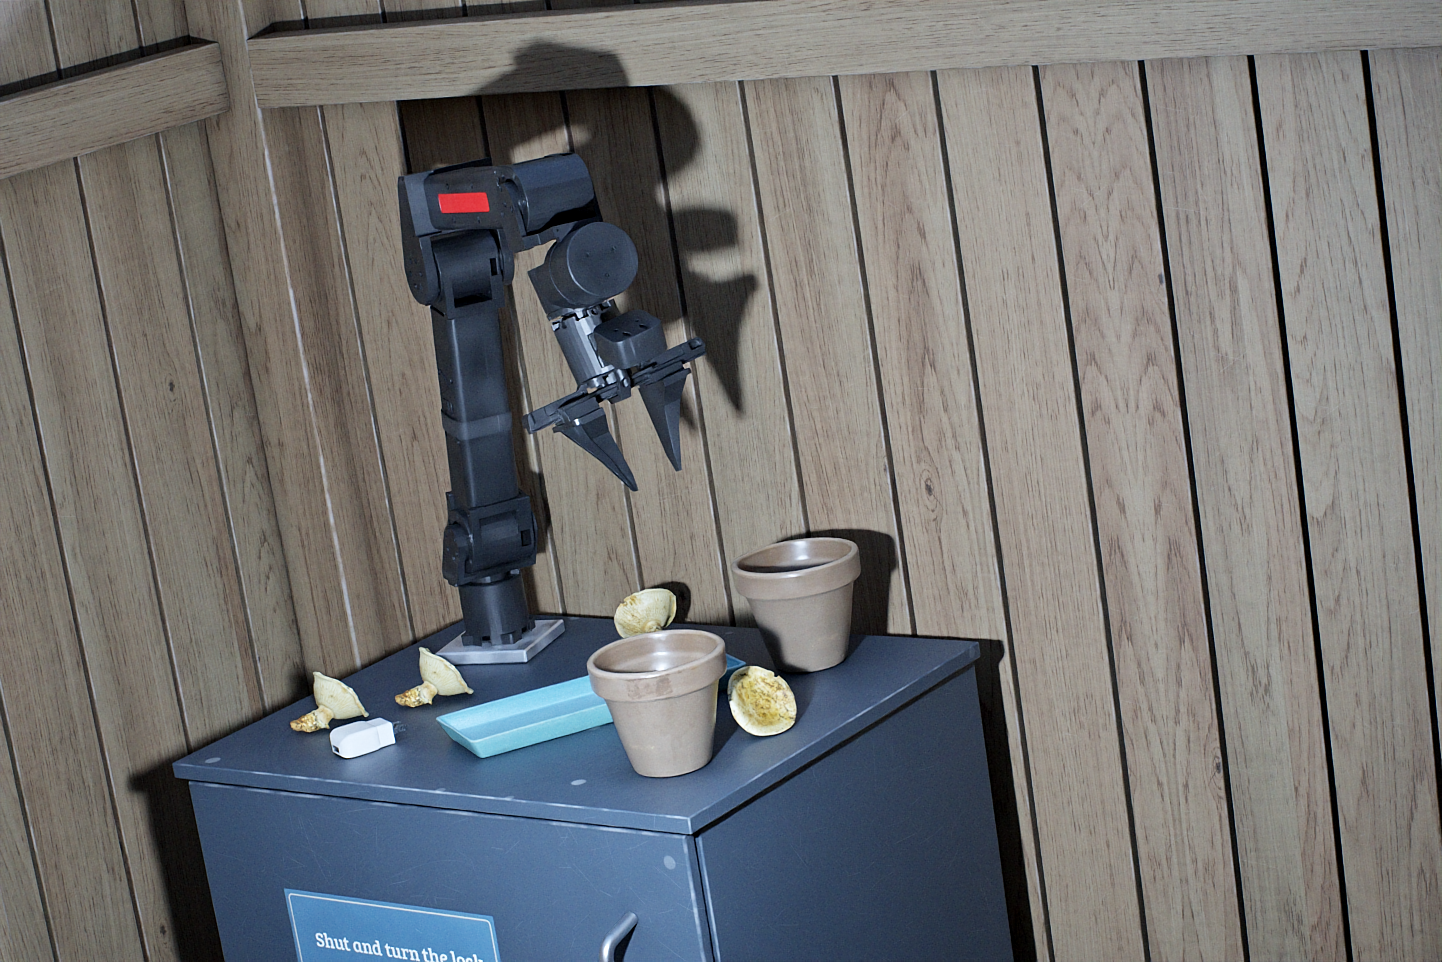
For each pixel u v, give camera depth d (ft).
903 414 10.227
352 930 9.816
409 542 11.562
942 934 9.963
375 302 11.339
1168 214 9.504
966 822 10.048
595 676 9.185
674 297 10.603
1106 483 9.878
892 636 10.488
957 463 10.163
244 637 11.611
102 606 11.081
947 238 9.956
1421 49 8.912
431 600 11.580
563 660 10.470
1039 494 10.025
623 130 10.532
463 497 10.421
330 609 11.677
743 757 9.328
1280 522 9.577
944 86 9.811
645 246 10.612
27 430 10.799
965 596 10.285
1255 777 9.866
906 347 10.151
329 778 9.688
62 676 10.947
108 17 11.020
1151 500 9.805
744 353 10.508
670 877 9.039
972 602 10.276
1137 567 9.898
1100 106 9.531
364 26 10.959
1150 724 10.027
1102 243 9.656
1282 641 9.683
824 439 10.424
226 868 10.062
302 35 11.001
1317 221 9.239
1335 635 9.576
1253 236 9.367
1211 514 9.702
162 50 11.219
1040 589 10.119
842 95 10.025
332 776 9.701
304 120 11.293
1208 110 9.336
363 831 9.673
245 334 11.539
